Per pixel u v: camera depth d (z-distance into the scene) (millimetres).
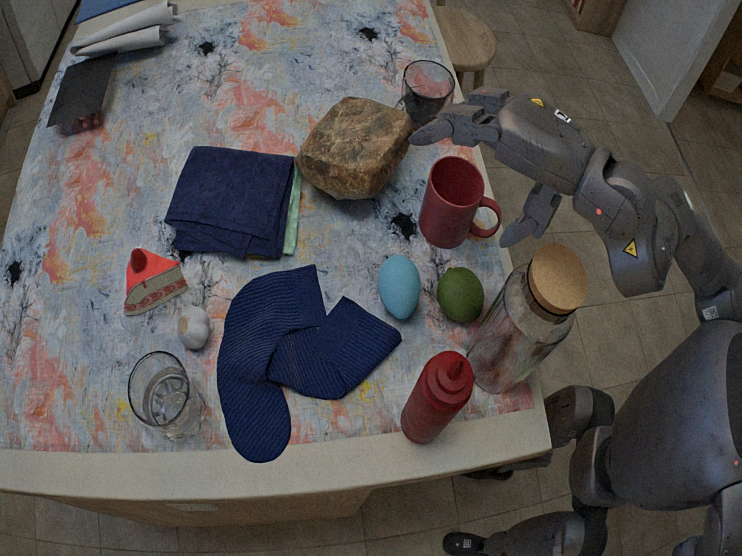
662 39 2118
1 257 640
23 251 649
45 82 2048
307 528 1370
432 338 658
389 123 679
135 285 577
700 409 465
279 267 680
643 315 1776
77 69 767
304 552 1338
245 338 620
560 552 690
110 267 654
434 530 1399
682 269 491
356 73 854
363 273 688
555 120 368
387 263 639
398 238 716
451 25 1405
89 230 676
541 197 398
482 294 634
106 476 536
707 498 438
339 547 1355
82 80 753
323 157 642
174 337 623
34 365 578
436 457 595
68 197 698
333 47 882
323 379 617
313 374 619
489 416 621
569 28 2559
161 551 1279
